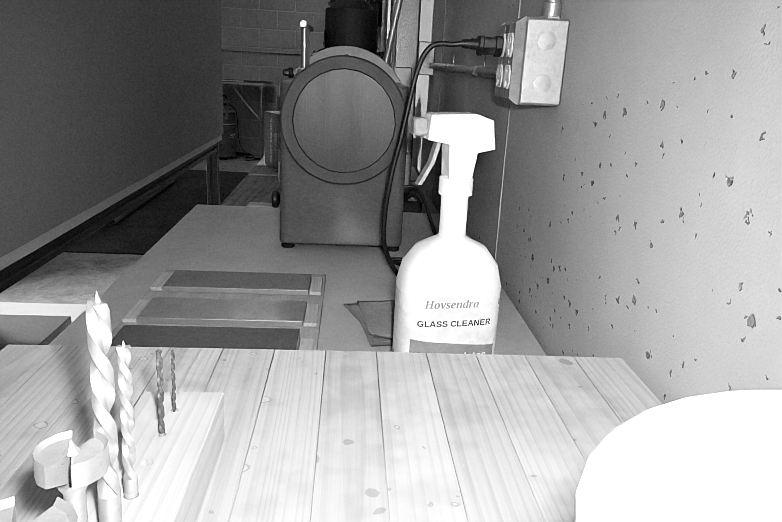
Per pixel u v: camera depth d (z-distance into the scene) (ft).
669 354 1.824
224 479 1.362
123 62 4.726
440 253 2.301
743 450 0.627
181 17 6.196
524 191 3.361
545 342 2.932
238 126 26.791
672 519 0.624
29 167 3.434
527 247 3.271
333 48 4.364
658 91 1.942
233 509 1.276
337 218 4.033
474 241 2.376
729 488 0.637
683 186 1.778
